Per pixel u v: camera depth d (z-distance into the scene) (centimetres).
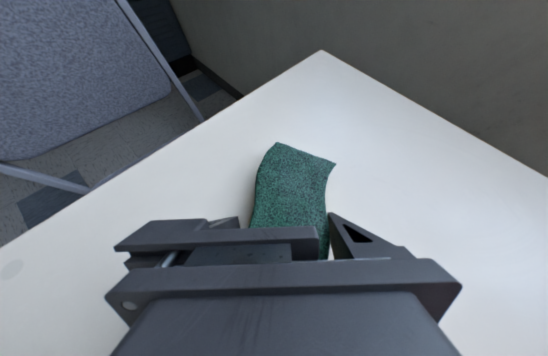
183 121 106.3
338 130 17.5
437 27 30.7
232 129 16.3
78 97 29.7
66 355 8.5
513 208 15.0
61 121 30.0
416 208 14.2
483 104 33.4
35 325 8.9
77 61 27.1
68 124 30.9
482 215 14.4
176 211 12.3
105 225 11.4
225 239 5.4
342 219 10.0
